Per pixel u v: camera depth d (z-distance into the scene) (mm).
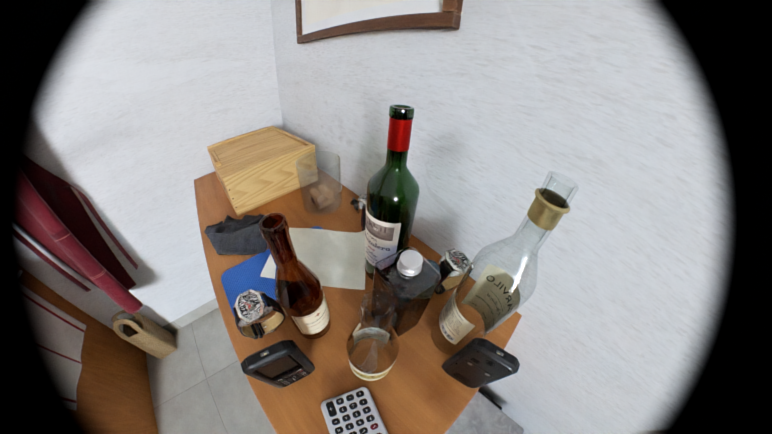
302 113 669
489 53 215
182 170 641
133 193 531
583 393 263
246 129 750
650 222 143
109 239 511
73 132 309
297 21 436
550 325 296
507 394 451
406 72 324
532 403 384
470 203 349
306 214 537
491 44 206
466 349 207
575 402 281
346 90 458
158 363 738
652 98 105
